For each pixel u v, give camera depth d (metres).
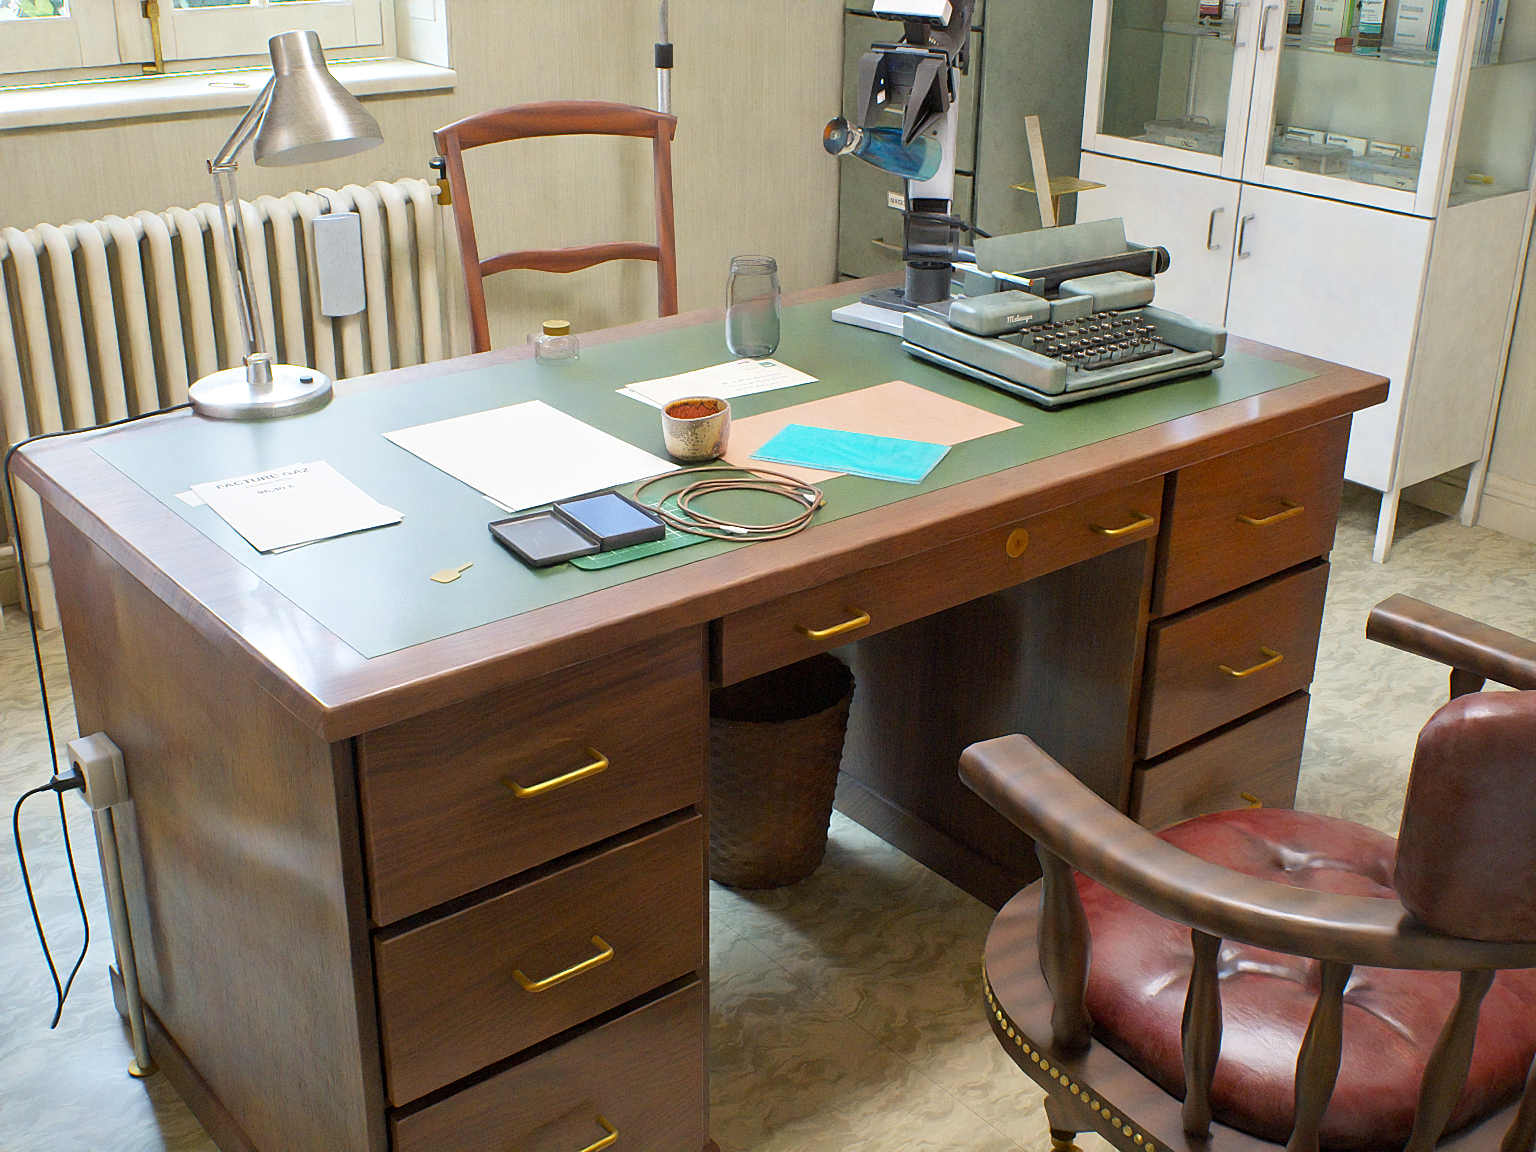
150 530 1.762
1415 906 1.219
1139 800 2.276
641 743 1.684
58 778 1.984
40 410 3.181
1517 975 1.550
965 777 1.502
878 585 1.825
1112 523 2.045
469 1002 1.651
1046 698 2.334
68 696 3.075
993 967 1.647
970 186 4.001
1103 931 1.604
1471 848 1.172
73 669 2.072
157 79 3.478
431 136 3.690
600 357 2.325
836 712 2.465
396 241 3.512
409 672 1.483
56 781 1.980
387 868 1.540
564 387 2.204
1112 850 1.360
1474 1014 1.289
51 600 3.298
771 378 2.242
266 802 1.647
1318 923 1.257
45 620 3.303
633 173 4.038
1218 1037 1.379
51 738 2.099
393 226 3.501
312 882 1.600
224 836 1.772
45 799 2.760
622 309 4.140
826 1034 2.257
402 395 2.167
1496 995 1.523
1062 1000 1.516
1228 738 2.360
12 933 2.435
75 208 3.280
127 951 2.105
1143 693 2.226
